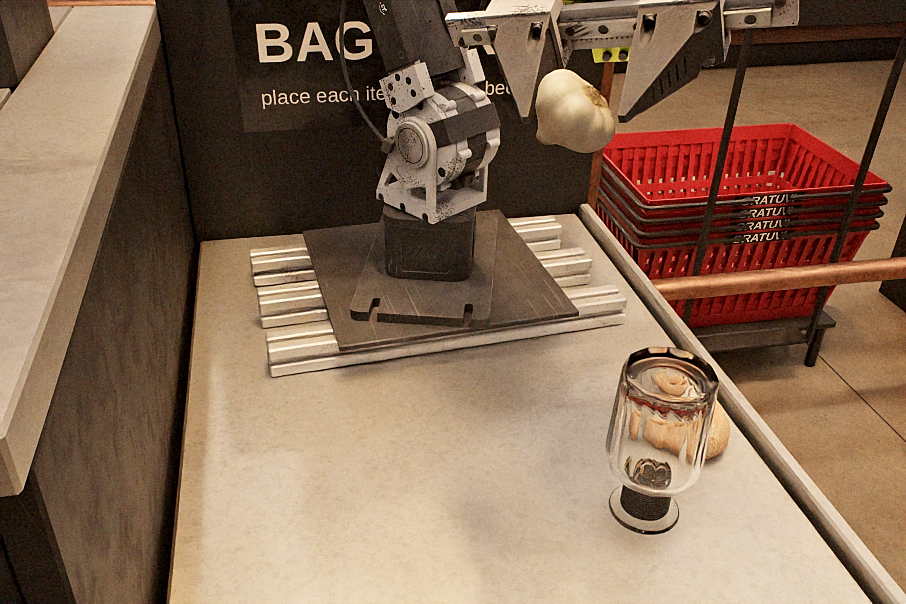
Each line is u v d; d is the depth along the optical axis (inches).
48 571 13.99
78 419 15.74
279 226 38.62
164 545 23.57
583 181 40.63
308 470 25.53
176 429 27.65
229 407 28.00
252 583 21.95
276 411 27.87
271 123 36.01
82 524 15.39
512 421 27.67
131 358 21.24
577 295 32.31
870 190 61.59
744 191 74.28
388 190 30.97
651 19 17.57
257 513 24.01
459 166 28.90
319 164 37.43
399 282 31.59
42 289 15.04
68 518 14.55
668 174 72.12
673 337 32.34
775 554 23.15
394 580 22.11
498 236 35.81
